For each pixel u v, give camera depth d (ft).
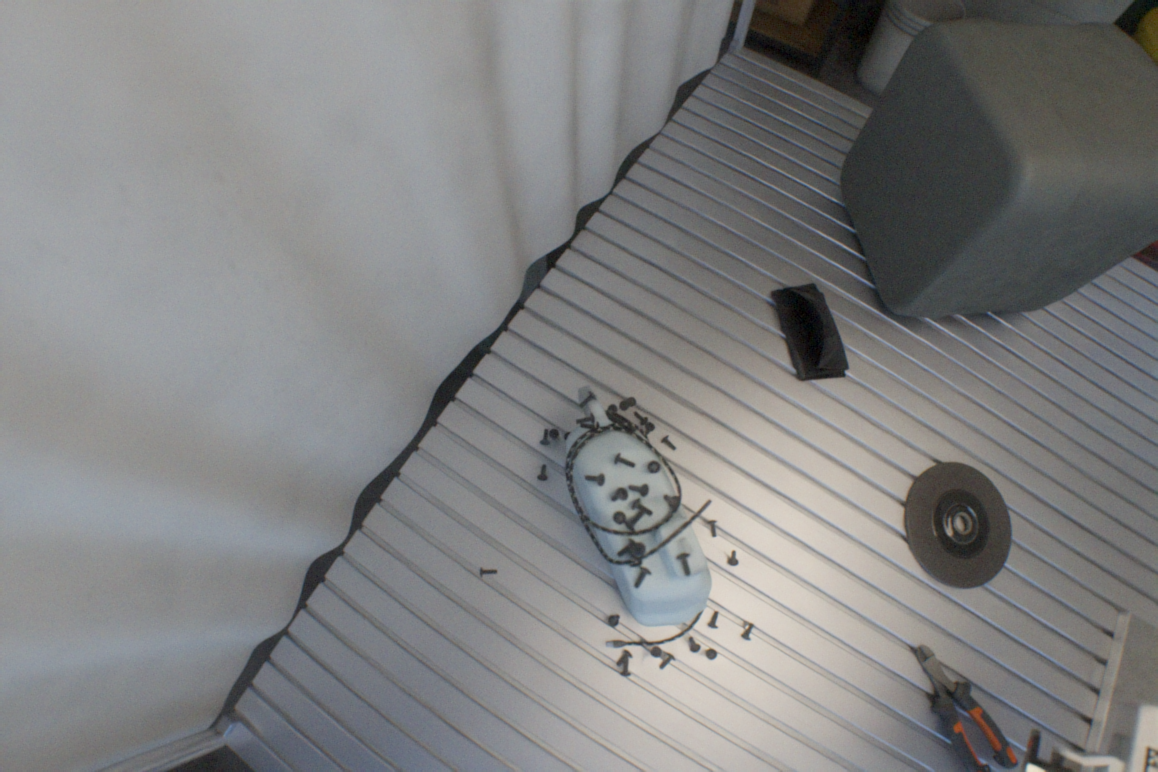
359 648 2.073
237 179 0.969
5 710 1.030
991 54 1.726
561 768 1.917
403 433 2.269
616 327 2.570
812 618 2.107
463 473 2.326
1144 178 1.576
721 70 3.217
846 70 6.706
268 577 1.881
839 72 6.684
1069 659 2.002
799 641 2.076
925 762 1.885
